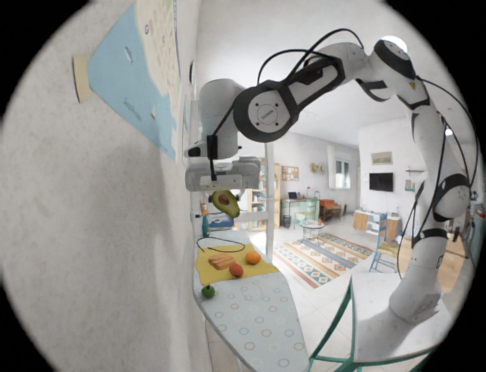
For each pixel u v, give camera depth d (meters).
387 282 0.278
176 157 0.575
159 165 0.322
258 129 0.206
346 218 4.267
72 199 0.062
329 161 4.325
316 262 1.955
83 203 0.075
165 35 0.160
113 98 0.095
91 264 0.074
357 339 0.150
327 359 0.412
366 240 2.353
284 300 0.384
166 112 0.343
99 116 0.082
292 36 0.771
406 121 1.346
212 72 1.470
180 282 0.441
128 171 0.162
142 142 0.205
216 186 0.314
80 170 0.070
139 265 0.170
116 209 0.130
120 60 0.076
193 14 0.326
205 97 0.244
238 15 0.563
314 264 1.910
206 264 0.633
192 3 0.213
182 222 0.699
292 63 1.222
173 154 0.500
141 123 0.187
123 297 0.107
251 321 0.312
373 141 2.403
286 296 0.401
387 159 2.114
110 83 0.079
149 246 0.225
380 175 2.302
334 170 4.357
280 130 0.209
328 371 0.386
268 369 0.161
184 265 0.595
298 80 0.160
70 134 0.051
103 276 0.086
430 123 0.083
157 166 0.305
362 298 0.268
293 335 0.246
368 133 2.488
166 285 0.279
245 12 0.524
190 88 1.028
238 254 0.732
